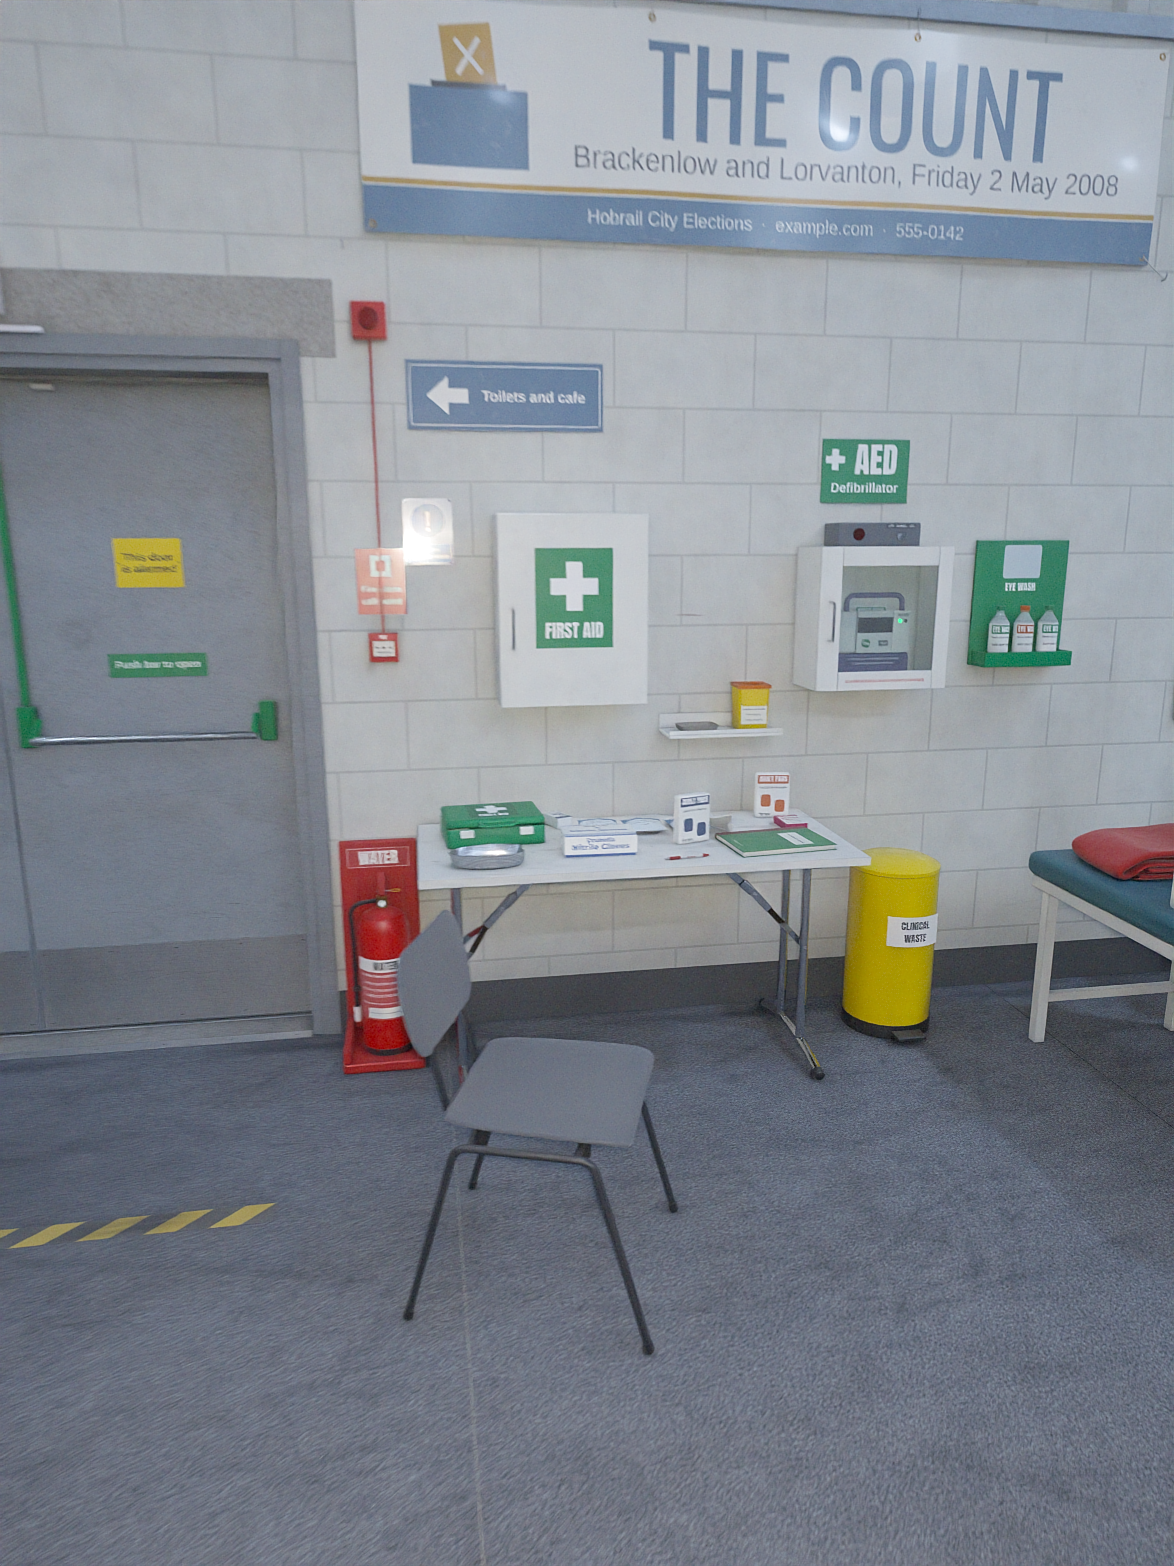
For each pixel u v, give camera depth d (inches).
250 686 132.60
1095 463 137.64
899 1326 85.36
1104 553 140.66
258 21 111.55
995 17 122.96
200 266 115.79
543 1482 71.21
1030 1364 81.32
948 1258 93.52
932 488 134.83
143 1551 66.42
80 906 135.26
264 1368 81.27
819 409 130.25
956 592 138.49
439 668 129.77
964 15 122.36
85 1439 74.84
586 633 124.70
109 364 116.34
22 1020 137.27
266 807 136.30
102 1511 69.21
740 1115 117.33
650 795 137.88
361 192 116.73
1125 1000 146.72
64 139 111.09
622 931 141.53
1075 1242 95.60
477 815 123.56
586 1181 105.18
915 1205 101.09
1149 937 111.29
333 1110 118.77
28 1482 71.39
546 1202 101.82
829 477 132.19
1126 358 135.16
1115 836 125.12
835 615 126.17
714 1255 94.06
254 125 113.62
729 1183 104.74
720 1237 96.52
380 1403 77.88
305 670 126.68
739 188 122.31
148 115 111.83
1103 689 145.12
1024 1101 120.03
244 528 128.34
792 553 133.75
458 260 119.86
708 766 138.29
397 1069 127.61
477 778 133.62
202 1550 66.47
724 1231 97.36
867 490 133.35
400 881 132.96
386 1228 98.02
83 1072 127.71
